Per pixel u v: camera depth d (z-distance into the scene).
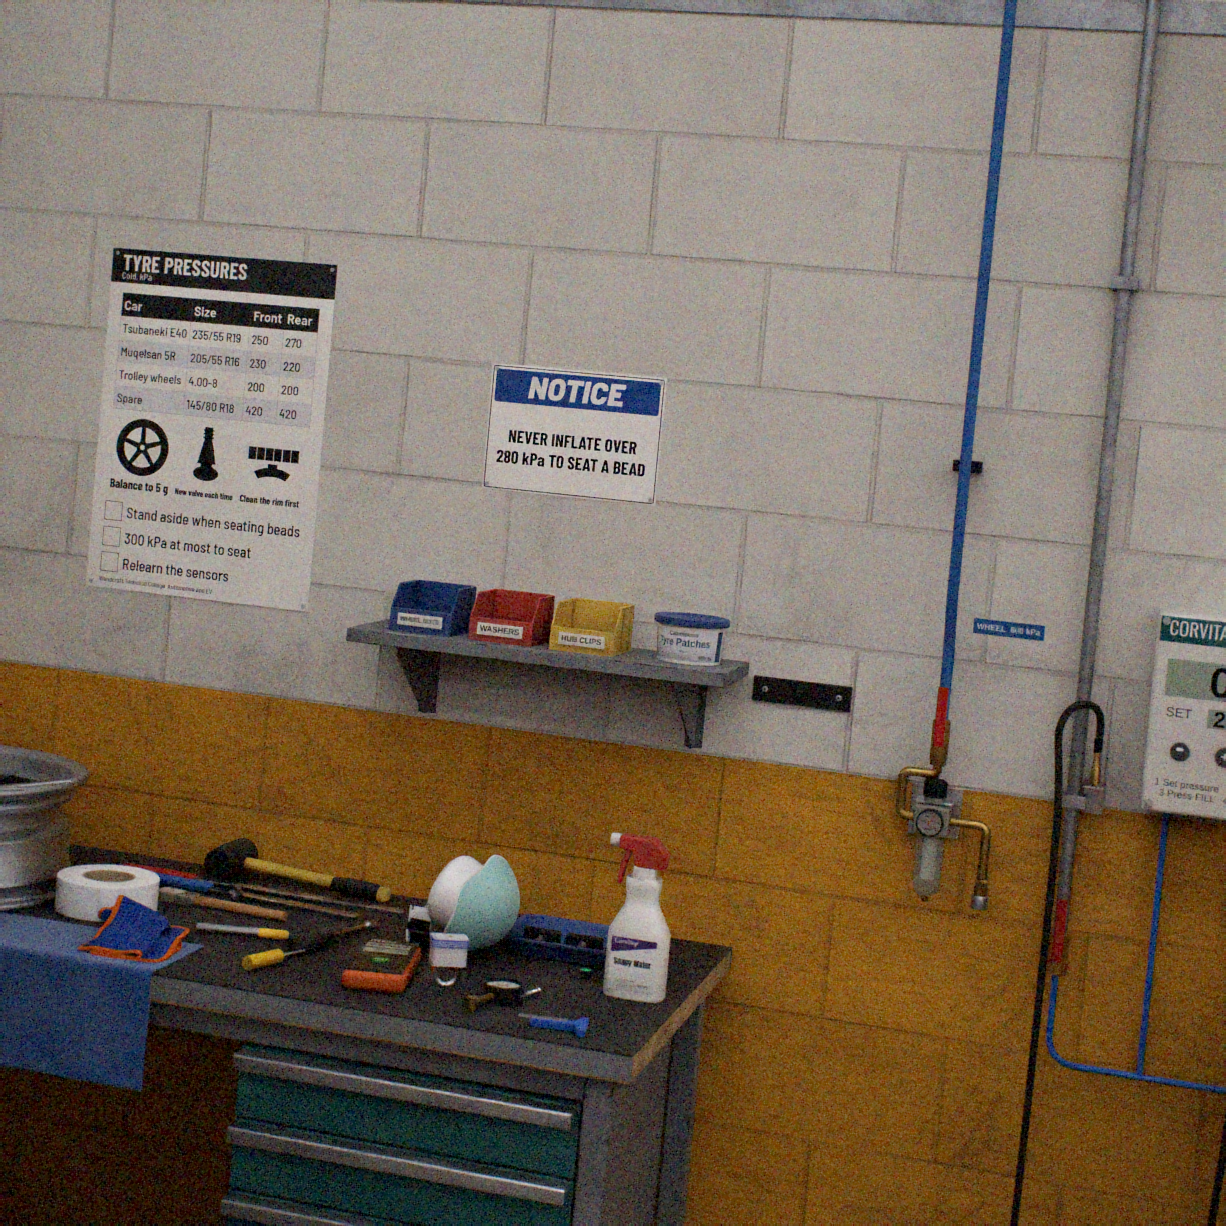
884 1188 3.501
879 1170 3.503
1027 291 3.422
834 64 3.495
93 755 3.852
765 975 3.546
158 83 3.801
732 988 3.561
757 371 3.535
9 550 3.889
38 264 3.866
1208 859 3.364
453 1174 2.970
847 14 3.485
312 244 3.731
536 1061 2.937
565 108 3.612
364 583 3.716
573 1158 2.957
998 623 3.440
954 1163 3.472
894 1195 3.497
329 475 3.729
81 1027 3.107
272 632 3.761
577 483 3.614
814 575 3.516
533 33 3.624
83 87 3.838
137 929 3.202
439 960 3.118
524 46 3.628
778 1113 3.544
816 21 3.502
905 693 3.481
